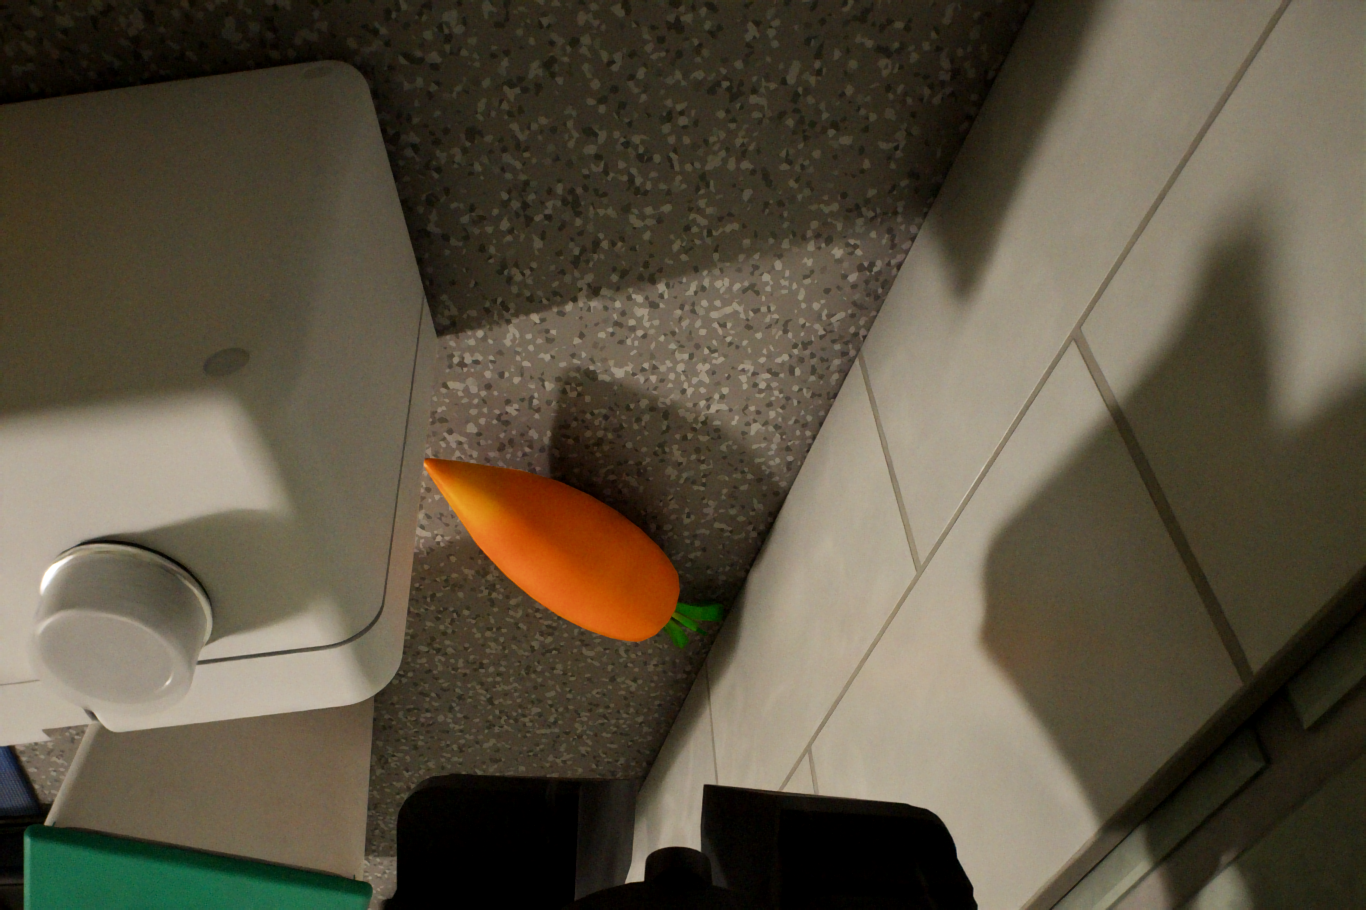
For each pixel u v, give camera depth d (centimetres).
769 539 43.5
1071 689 24.0
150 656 24.9
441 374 38.2
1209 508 21.0
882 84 32.2
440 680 49.1
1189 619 21.0
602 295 36.4
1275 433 19.7
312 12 30.1
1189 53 23.8
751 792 20.5
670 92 32.0
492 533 38.1
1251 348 20.6
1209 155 22.6
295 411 22.1
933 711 29.4
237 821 40.4
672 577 42.4
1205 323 21.9
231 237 24.8
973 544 28.9
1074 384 25.8
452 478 37.1
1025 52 30.6
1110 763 22.4
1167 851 21.7
